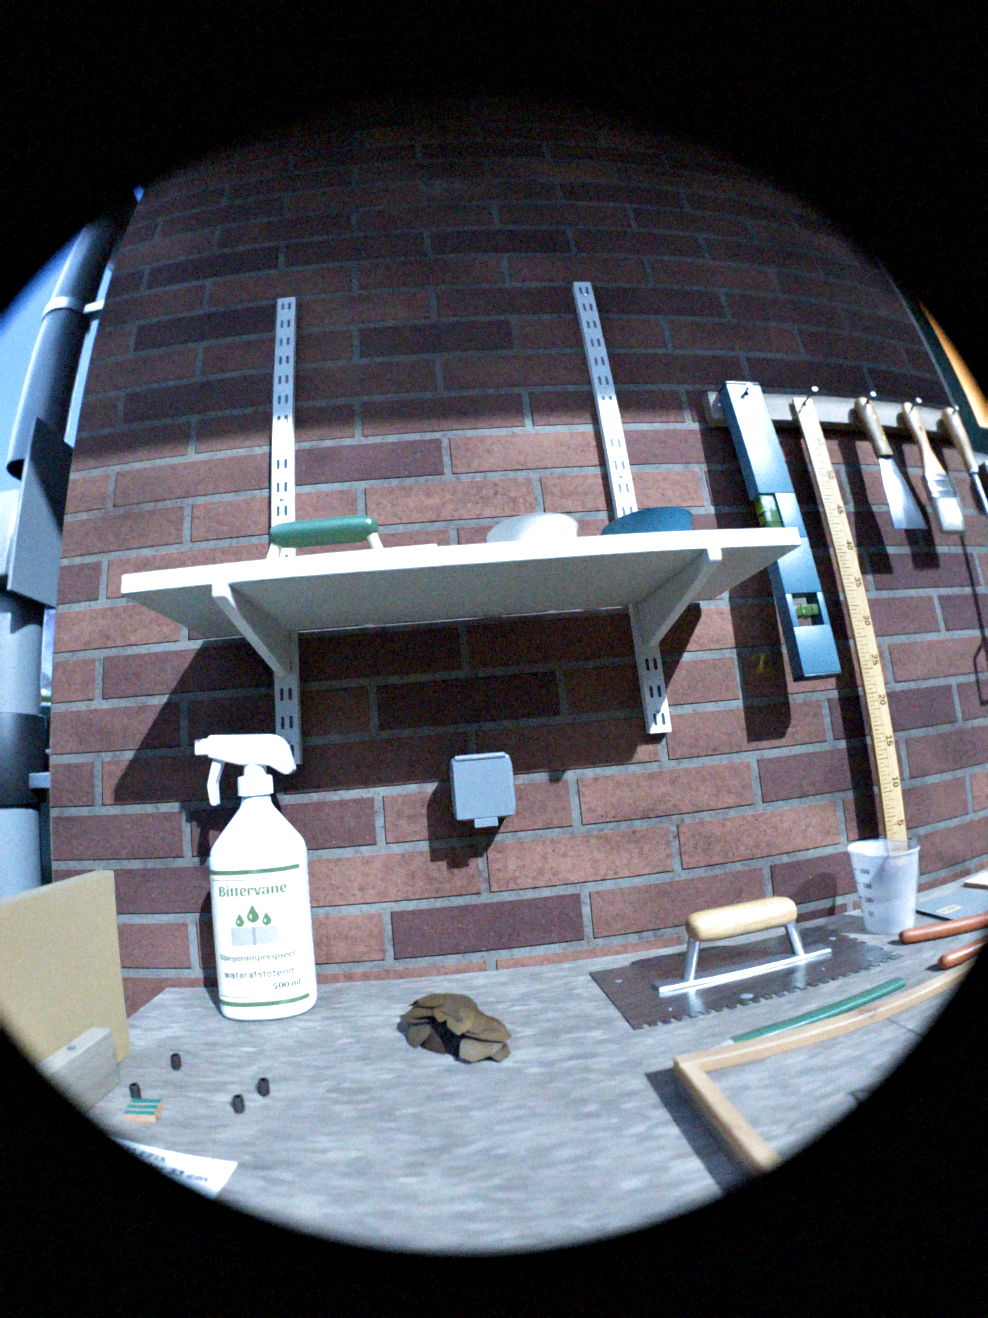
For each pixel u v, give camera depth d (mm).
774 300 699
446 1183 237
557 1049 367
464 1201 222
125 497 613
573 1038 381
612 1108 290
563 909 548
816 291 708
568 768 574
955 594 627
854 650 608
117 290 671
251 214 700
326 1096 325
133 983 519
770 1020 360
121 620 587
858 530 636
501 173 726
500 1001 458
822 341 689
